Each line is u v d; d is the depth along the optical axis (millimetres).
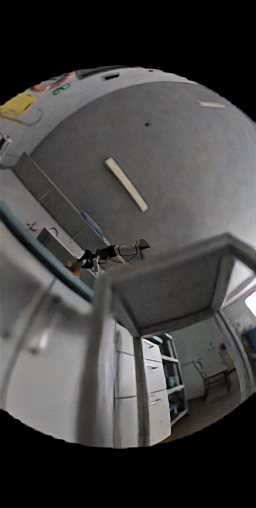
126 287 280
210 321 3831
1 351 115
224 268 271
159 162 1758
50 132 1338
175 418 311
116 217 2323
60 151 1604
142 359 343
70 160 1723
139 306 378
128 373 336
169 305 381
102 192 2071
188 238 2535
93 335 171
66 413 99
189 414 379
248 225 2241
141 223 2384
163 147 1593
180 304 382
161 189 2025
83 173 1873
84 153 1672
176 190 2016
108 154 1703
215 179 1794
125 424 131
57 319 282
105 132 1464
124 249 783
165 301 368
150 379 390
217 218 2246
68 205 1458
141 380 278
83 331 327
